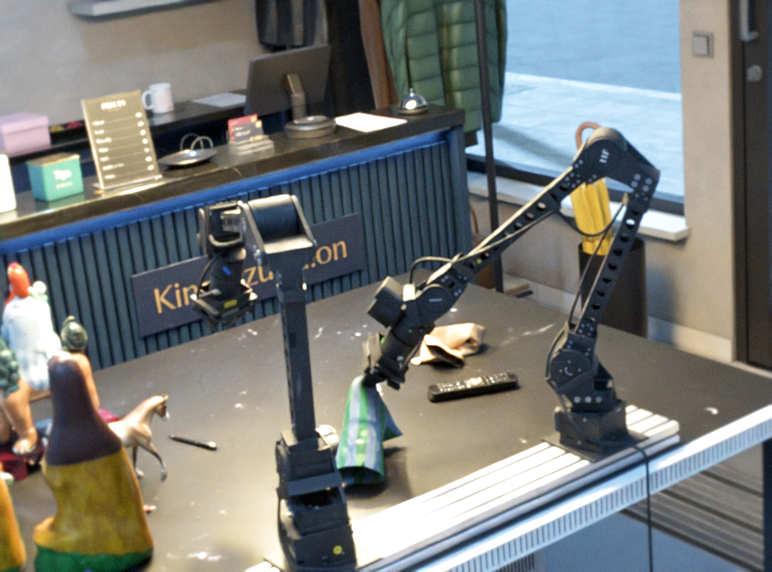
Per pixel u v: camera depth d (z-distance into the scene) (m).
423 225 3.934
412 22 4.786
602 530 3.275
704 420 2.690
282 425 2.849
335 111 5.266
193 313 3.536
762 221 4.529
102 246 3.355
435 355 3.044
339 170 3.730
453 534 2.318
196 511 2.520
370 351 2.575
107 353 3.420
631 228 2.428
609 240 4.629
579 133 4.564
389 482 2.560
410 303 2.494
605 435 2.495
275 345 3.295
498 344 3.170
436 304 2.489
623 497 2.481
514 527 2.364
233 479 2.631
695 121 4.620
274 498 2.541
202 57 5.428
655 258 4.937
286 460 2.171
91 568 2.304
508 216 5.536
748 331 4.702
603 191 4.590
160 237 3.444
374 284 3.662
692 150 4.664
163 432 2.870
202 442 2.777
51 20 5.035
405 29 4.762
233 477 2.640
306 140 3.674
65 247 3.298
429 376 3.027
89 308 3.368
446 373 3.034
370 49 4.925
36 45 5.021
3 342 2.717
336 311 3.486
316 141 3.651
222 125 5.516
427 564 2.270
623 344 3.101
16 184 4.746
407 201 3.883
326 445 2.207
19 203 3.299
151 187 3.350
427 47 4.831
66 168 3.303
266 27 5.352
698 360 2.975
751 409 2.718
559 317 3.301
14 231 3.166
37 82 5.051
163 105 5.205
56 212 3.217
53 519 2.324
